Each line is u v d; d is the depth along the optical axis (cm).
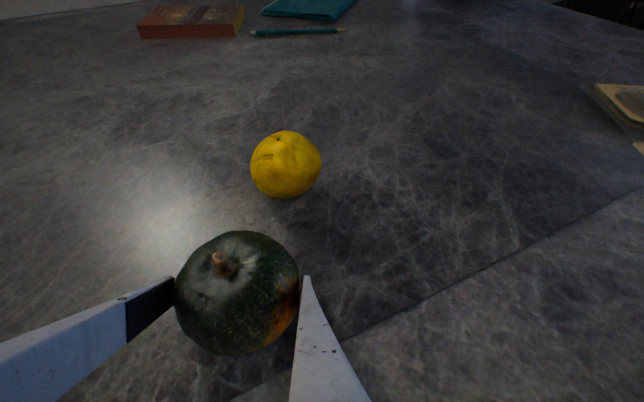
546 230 22.1
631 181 25.4
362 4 60.8
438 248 21.2
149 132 31.4
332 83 38.1
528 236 21.7
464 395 15.4
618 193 24.5
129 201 24.8
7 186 26.2
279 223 22.9
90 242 22.0
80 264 20.8
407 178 26.1
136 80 39.6
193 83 38.7
